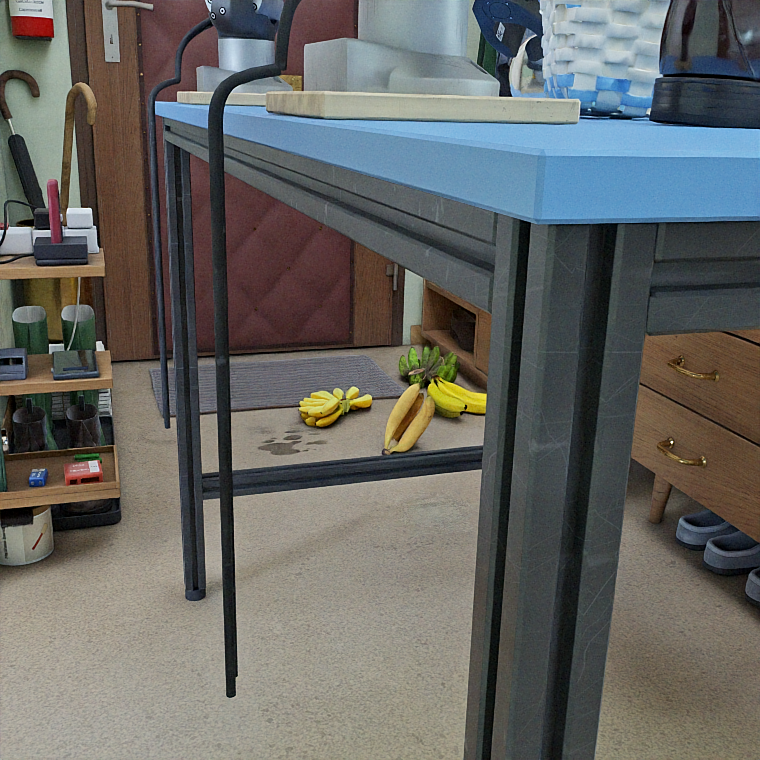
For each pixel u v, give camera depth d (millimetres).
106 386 1485
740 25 525
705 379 1513
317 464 1521
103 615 1450
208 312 2833
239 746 1167
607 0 721
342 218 422
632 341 252
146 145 2639
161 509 1827
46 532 1617
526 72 1190
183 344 1372
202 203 2731
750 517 1459
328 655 1363
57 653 1349
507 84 2611
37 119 2549
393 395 2553
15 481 1558
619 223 241
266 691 1276
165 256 2749
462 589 1559
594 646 282
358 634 1419
